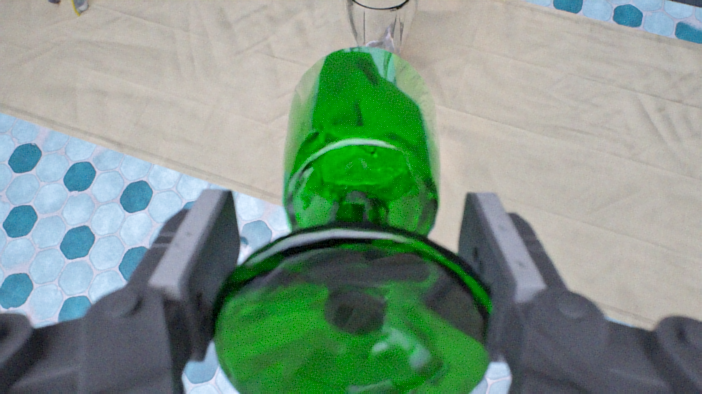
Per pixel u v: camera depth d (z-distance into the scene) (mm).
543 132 527
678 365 69
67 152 542
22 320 73
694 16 568
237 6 597
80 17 600
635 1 578
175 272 85
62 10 605
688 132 521
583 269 478
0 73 578
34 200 524
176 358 83
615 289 471
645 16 571
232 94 557
